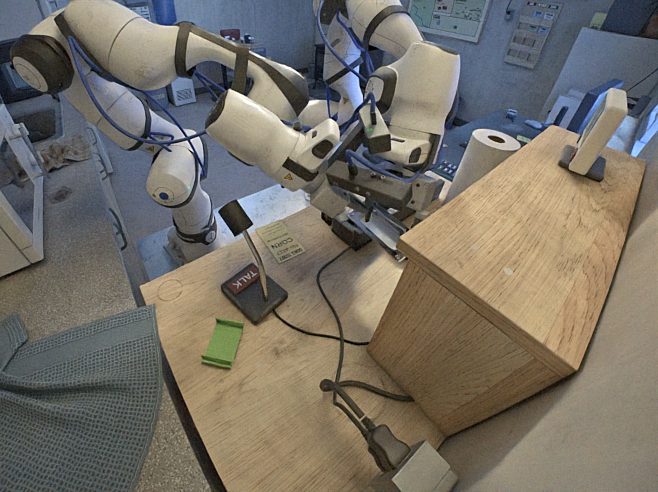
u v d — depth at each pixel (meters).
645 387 0.127
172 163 0.609
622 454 0.110
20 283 0.573
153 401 0.414
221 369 0.461
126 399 0.413
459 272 0.280
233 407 0.417
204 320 0.530
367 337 0.508
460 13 2.915
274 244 0.683
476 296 0.261
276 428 0.395
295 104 0.477
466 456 0.270
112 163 2.697
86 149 1.046
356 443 0.380
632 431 0.114
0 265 0.555
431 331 0.331
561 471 0.134
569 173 0.434
